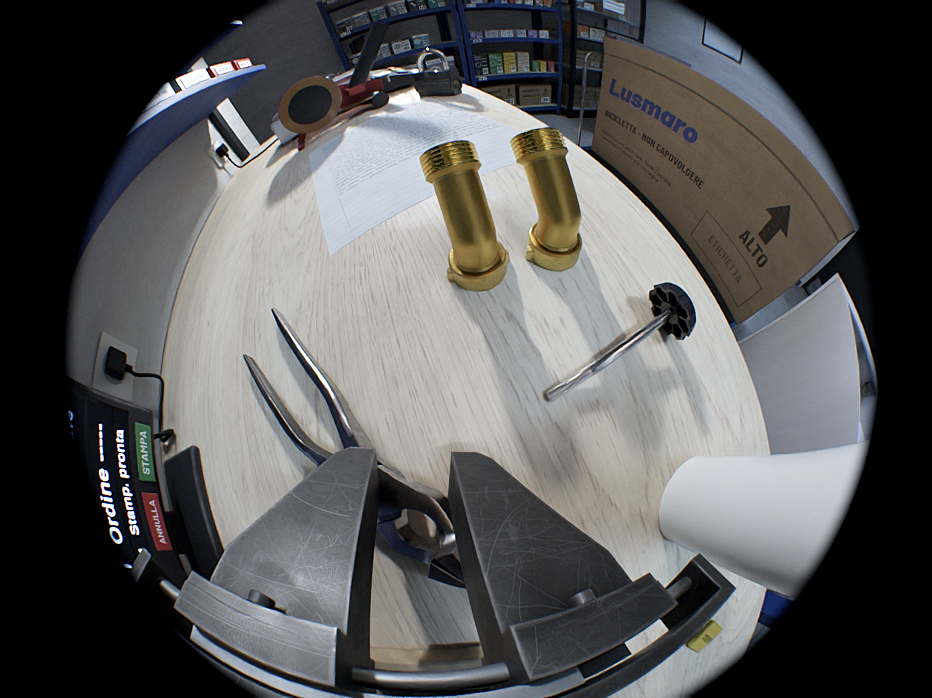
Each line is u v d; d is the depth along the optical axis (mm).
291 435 108
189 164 199
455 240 109
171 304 218
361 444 102
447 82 231
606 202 150
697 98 339
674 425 102
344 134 258
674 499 80
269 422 130
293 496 54
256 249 193
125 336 107
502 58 1122
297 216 194
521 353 124
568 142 180
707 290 120
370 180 190
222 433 133
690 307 89
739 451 87
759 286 567
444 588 91
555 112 1765
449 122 216
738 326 924
